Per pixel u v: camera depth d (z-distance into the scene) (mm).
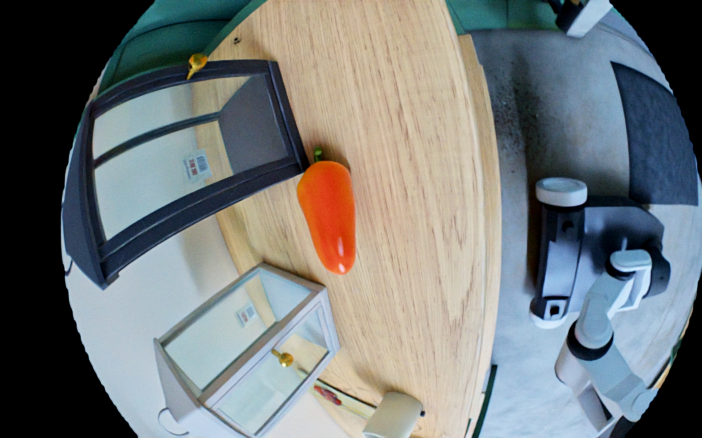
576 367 342
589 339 340
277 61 185
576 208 619
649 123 401
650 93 314
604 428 155
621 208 528
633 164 539
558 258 697
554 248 693
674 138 287
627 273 453
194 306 301
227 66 137
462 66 132
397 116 167
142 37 112
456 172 166
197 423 117
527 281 977
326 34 156
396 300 240
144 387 158
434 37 129
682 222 378
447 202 178
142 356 183
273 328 215
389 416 285
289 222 263
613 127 545
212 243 344
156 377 193
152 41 150
